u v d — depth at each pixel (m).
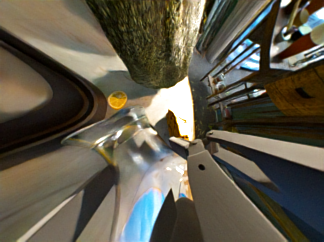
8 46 0.086
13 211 0.086
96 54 0.128
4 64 0.073
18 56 0.082
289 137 0.957
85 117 0.086
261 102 1.059
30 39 0.111
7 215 0.085
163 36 0.059
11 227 0.085
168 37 0.059
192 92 1.359
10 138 0.076
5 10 0.113
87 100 0.095
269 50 0.880
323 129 0.907
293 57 0.981
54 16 0.125
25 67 0.078
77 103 0.086
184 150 0.054
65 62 0.113
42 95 0.075
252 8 1.795
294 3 0.980
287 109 0.717
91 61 0.123
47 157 0.090
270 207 0.815
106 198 0.095
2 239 0.085
